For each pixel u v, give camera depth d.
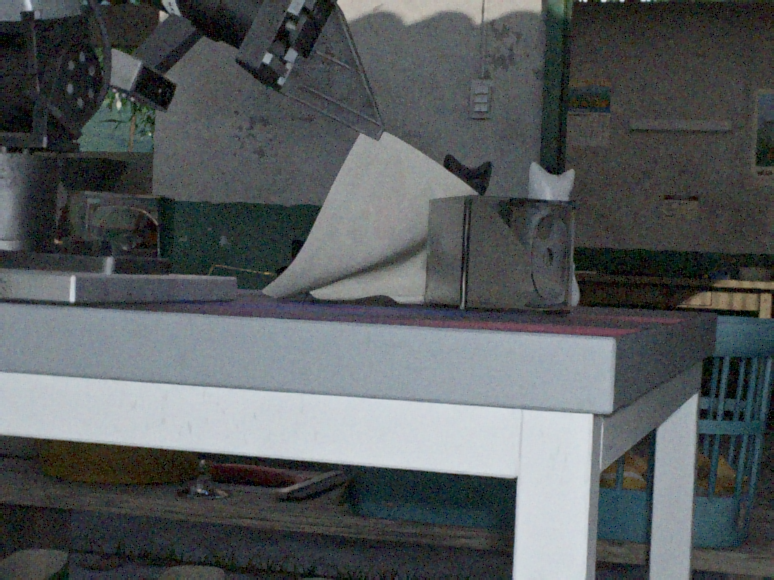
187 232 4.637
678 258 8.602
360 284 1.089
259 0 1.023
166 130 4.656
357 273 1.055
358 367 0.673
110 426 0.720
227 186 4.600
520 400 0.651
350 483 1.836
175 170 4.648
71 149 0.857
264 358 0.686
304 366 0.681
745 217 8.498
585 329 0.711
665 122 8.595
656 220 8.636
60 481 1.985
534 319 0.837
